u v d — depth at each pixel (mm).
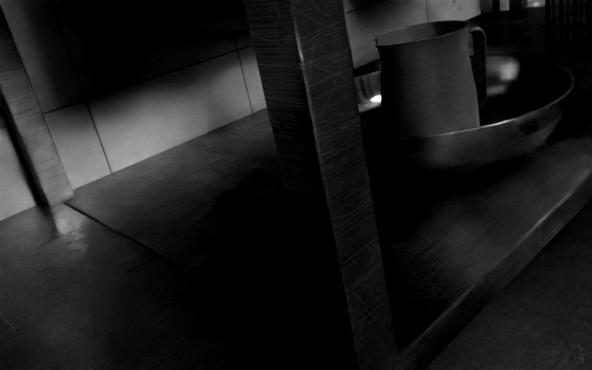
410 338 391
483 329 642
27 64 775
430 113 591
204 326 451
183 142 962
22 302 548
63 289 556
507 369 581
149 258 579
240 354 411
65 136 825
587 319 625
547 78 646
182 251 579
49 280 579
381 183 636
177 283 521
